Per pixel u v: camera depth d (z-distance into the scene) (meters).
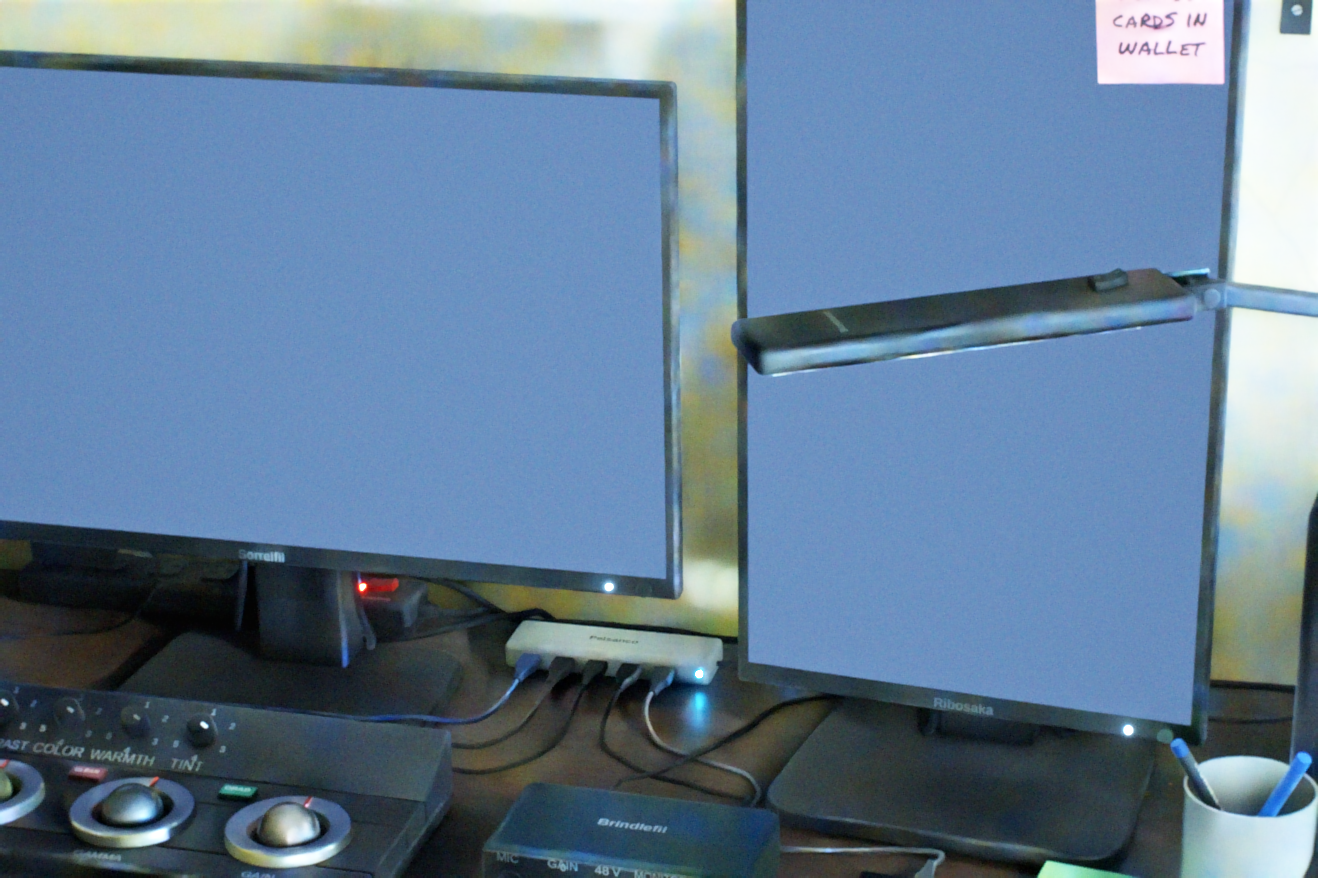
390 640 2.194
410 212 1.906
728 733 2.049
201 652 2.152
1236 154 1.730
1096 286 1.484
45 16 2.221
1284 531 2.120
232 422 1.997
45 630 2.231
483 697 2.109
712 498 2.226
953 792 1.927
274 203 1.929
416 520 1.989
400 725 1.935
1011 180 1.784
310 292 1.946
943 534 1.885
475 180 1.886
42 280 1.994
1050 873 1.830
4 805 1.872
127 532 2.051
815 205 1.836
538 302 1.907
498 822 1.929
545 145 1.865
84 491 2.047
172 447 2.016
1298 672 1.773
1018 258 1.800
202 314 1.972
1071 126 1.759
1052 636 1.883
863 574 1.916
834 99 1.807
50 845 1.837
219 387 1.990
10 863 1.834
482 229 1.898
